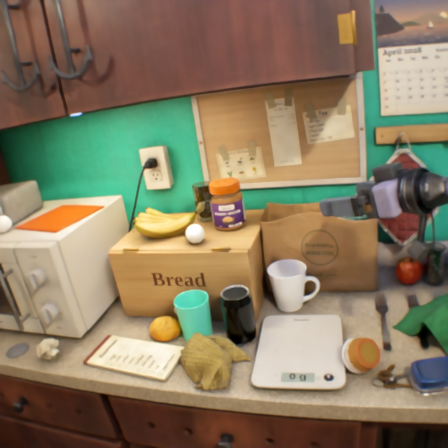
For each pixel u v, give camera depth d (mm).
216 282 872
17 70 675
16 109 755
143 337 898
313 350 747
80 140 1135
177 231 944
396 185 541
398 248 992
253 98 947
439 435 1118
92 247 960
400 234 928
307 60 580
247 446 753
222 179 949
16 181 1266
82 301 912
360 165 937
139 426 821
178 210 1141
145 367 785
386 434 1174
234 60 610
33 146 1190
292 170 994
